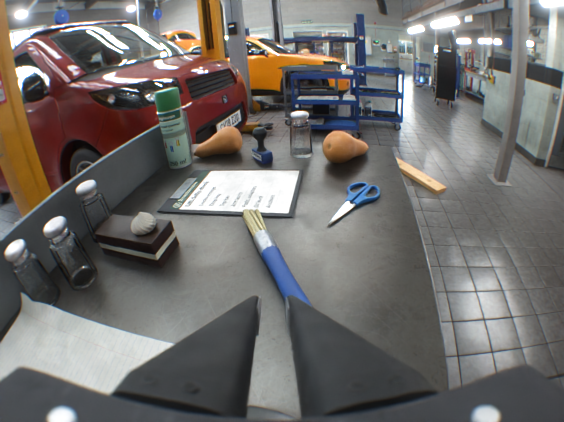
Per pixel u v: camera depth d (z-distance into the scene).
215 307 0.277
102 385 0.185
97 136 1.507
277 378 0.205
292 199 0.446
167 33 4.849
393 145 2.969
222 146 0.617
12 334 0.211
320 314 0.117
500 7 2.287
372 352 0.071
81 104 1.398
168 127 0.553
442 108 4.942
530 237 1.404
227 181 0.519
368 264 0.313
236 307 0.128
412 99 5.647
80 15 7.153
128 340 0.235
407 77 10.811
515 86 1.571
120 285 0.305
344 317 0.254
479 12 2.947
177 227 0.408
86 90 1.355
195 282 0.309
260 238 0.334
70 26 1.636
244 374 0.072
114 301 0.281
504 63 2.817
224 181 0.520
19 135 0.960
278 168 0.558
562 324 0.787
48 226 0.254
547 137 2.201
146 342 0.235
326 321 0.106
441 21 4.556
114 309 0.271
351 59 10.930
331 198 0.445
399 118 3.501
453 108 5.048
